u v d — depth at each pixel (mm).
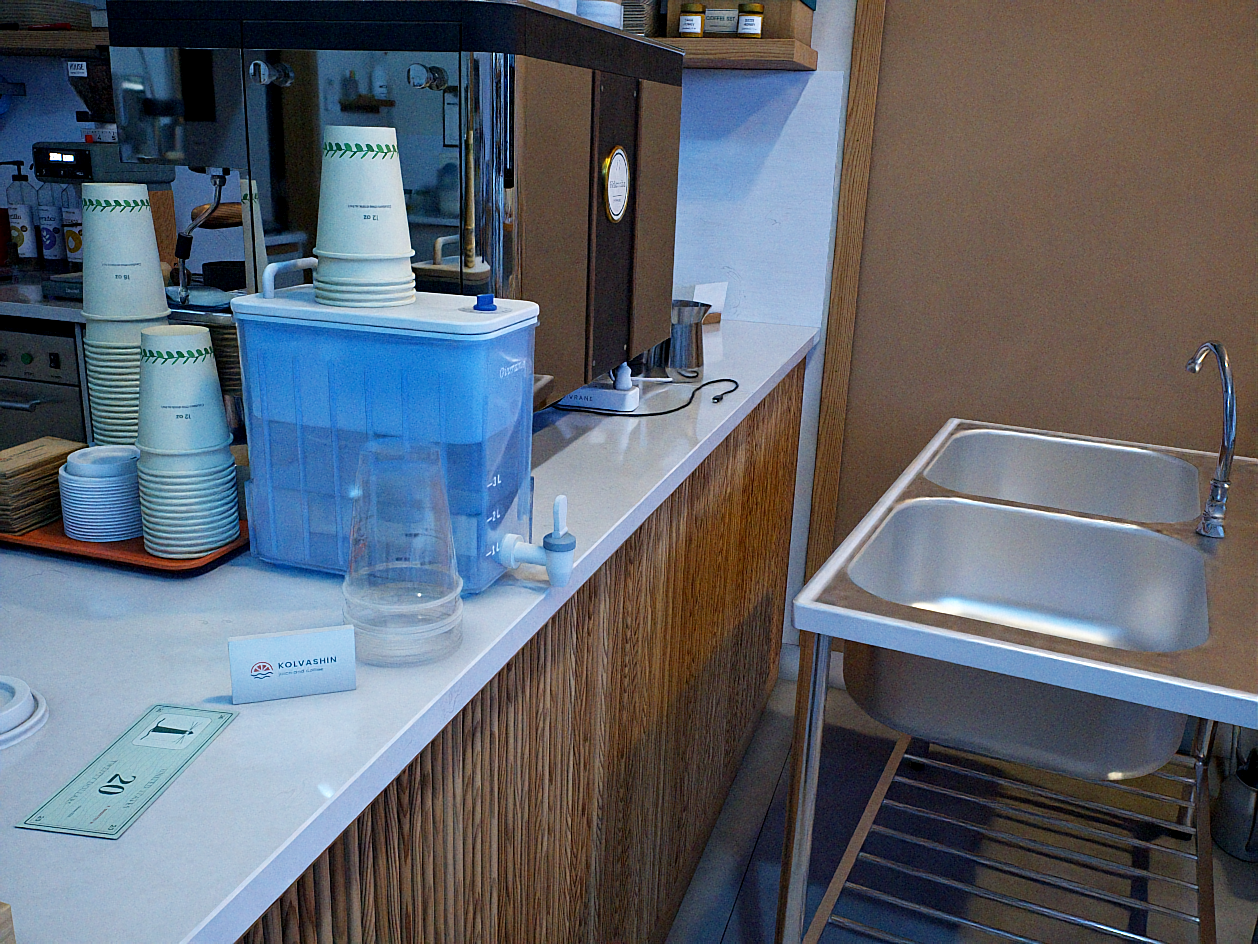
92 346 1178
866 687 1431
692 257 2650
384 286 979
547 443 1539
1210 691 1161
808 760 1403
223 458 1080
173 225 2709
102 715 796
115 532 1113
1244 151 2250
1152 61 2258
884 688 1407
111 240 1145
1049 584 1747
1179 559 1622
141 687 837
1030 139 2366
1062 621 1745
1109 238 2370
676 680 1748
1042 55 2317
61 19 2834
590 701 1322
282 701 825
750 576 2281
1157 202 2324
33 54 3012
